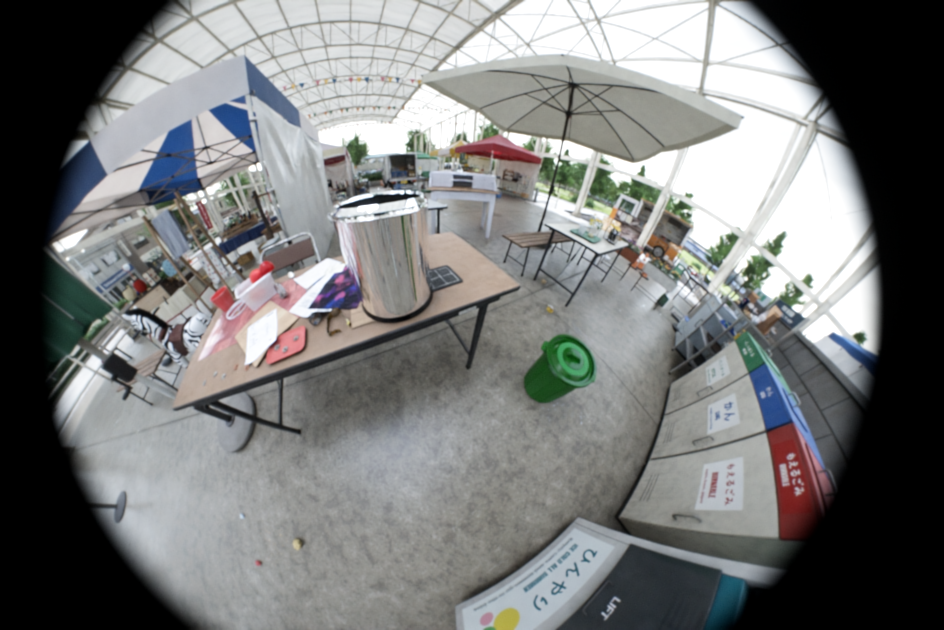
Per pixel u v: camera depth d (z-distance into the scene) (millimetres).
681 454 290
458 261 707
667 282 1448
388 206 255
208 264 669
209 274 713
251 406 567
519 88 1200
